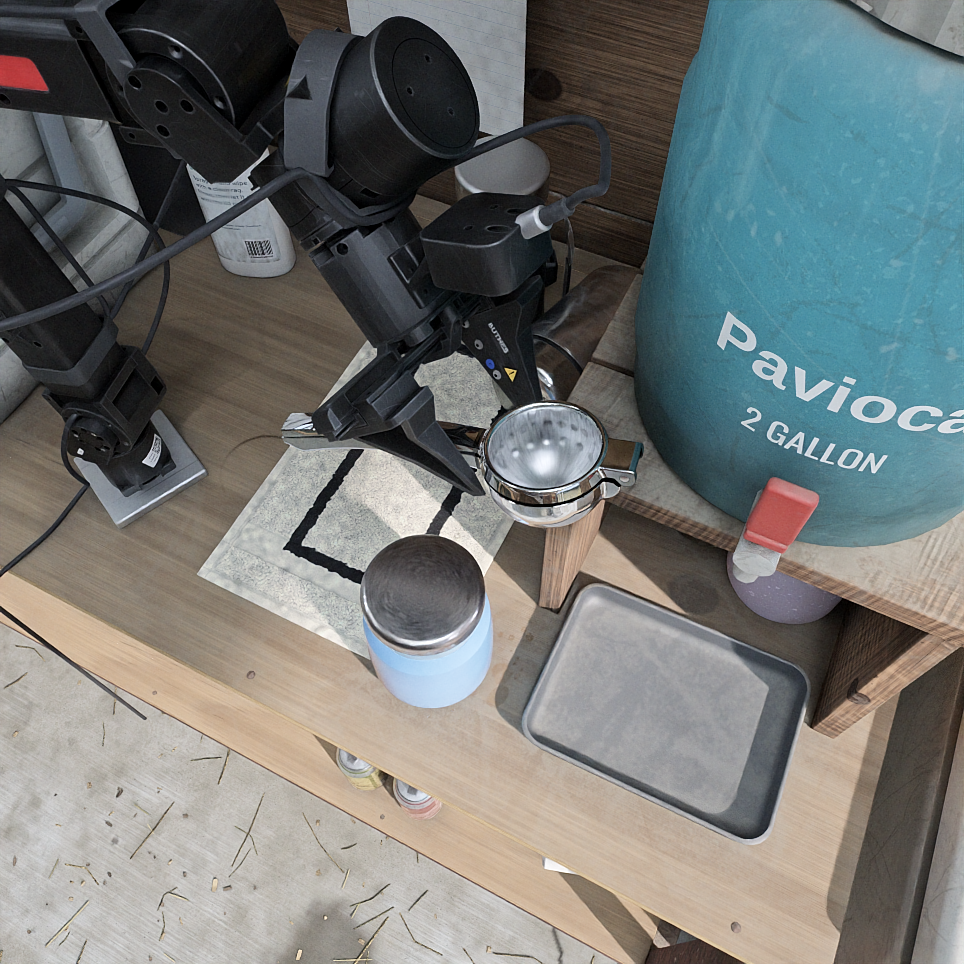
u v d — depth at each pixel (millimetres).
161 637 718
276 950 1297
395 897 1333
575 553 663
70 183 784
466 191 715
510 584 739
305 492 785
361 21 819
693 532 508
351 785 1259
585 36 761
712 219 359
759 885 613
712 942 598
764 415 402
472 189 709
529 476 497
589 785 651
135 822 1396
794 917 602
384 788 1256
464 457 479
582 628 713
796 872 617
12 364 808
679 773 651
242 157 375
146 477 770
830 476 412
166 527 773
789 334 357
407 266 415
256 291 924
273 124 373
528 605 729
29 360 629
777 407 392
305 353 878
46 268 590
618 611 719
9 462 812
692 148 363
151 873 1356
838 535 465
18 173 749
